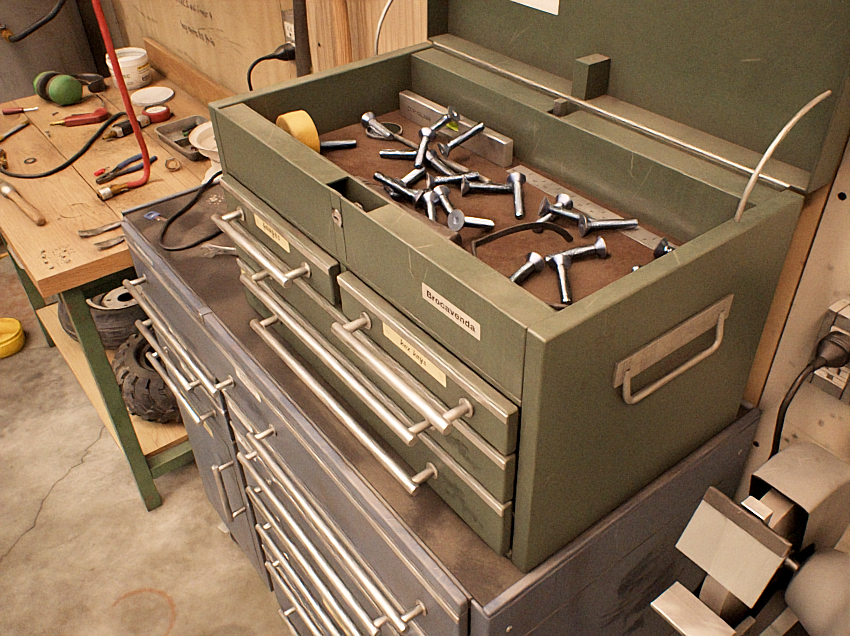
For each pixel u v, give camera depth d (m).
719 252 0.722
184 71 2.227
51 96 2.187
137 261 1.426
